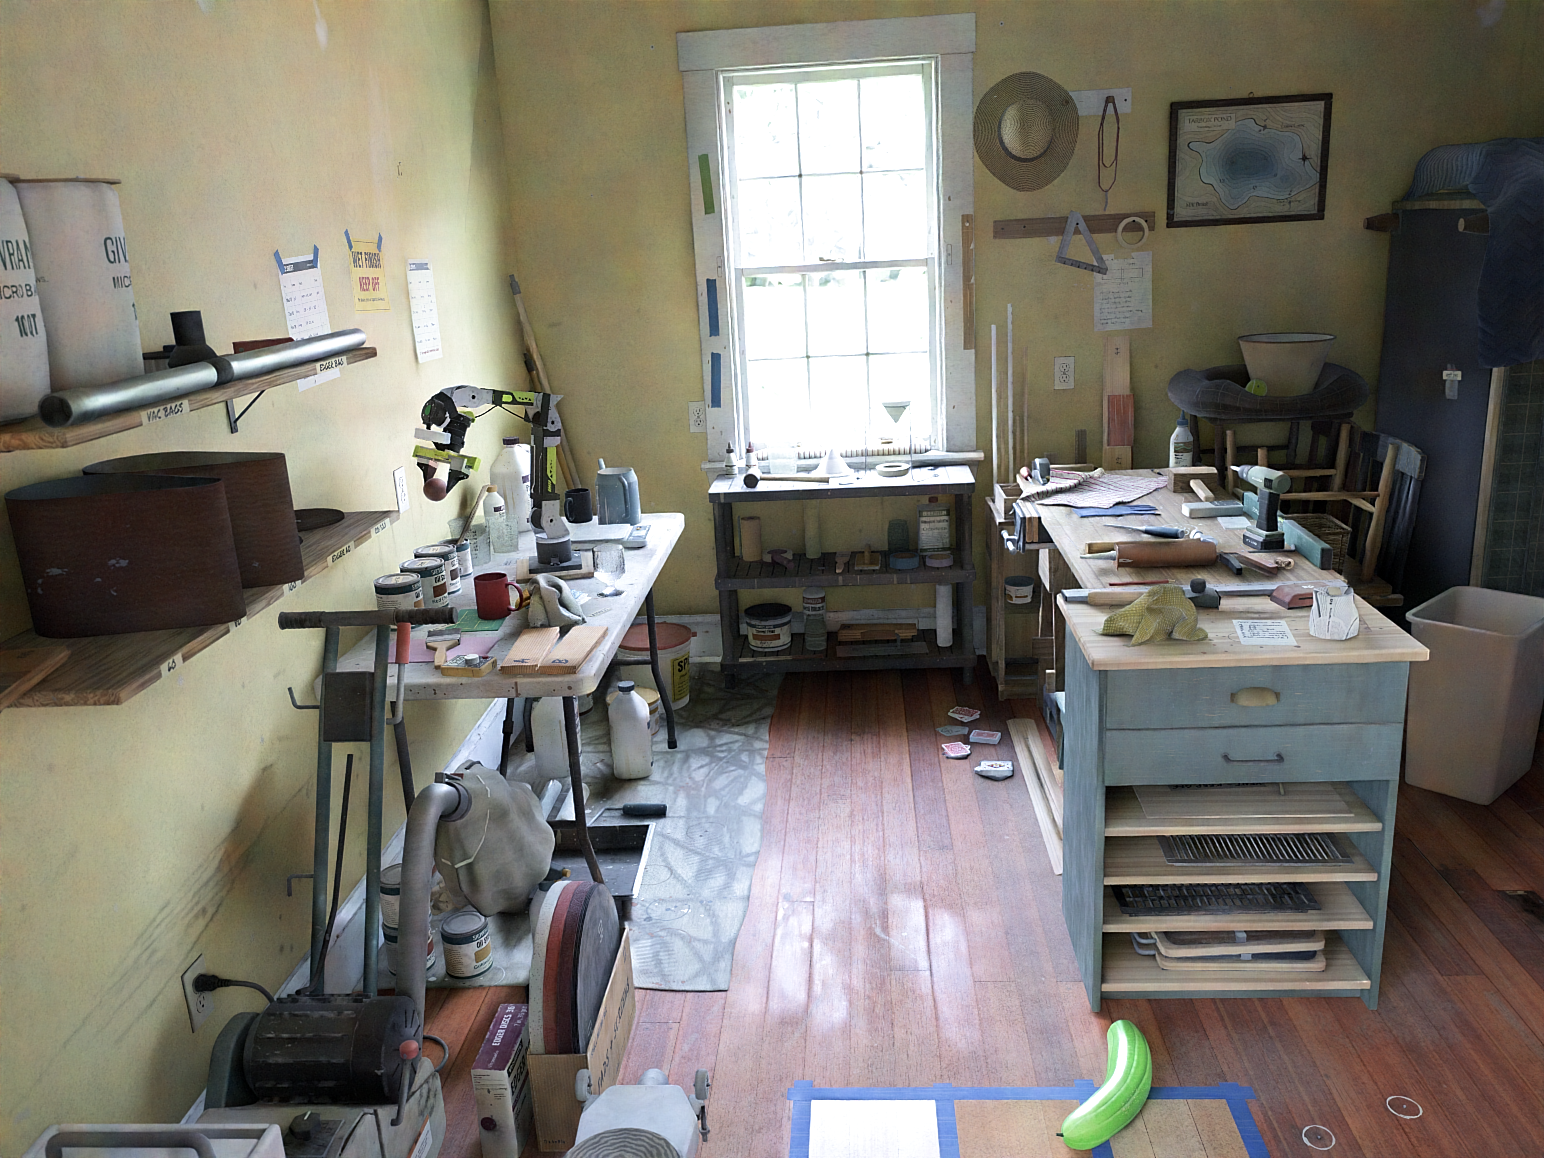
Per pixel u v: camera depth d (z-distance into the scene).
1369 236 4.296
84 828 1.935
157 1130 1.603
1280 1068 2.428
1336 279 4.342
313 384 2.794
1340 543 3.859
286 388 2.666
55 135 1.921
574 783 2.880
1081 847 2.692
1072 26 4.170
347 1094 2.046
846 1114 2.368
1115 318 4.424
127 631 1.765
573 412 4.645
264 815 2.508
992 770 3.723
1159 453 4.551
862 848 3.361
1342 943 2.701
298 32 2.782
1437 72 4.139
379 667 2.348
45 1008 1.831
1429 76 4.144
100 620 1.754
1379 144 4.212
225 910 2.345
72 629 1.752
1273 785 2.628
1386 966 2.726
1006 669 4.441
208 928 2.284
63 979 1.873
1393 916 2.912
